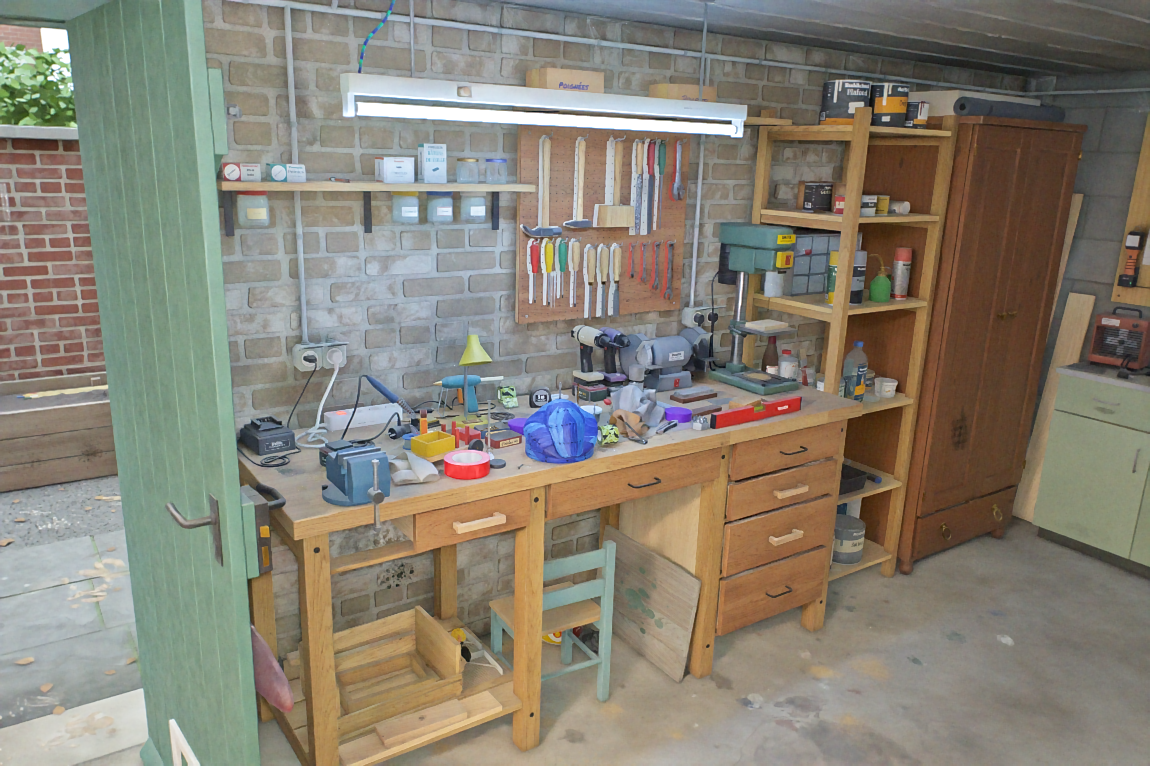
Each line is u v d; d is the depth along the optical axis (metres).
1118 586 3.698
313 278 2.499
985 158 3.290
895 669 3.036
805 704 2.823
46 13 1.981
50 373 4.892
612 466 2.438
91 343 4.973
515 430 2.563
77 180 4.749
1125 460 3.749
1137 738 2.711
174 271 1.580
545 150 2.753
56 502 4.197
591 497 2.434
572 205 2.888
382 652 2.652
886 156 3.533
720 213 3.332
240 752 1.713
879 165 3.565
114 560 3.632
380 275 2.612
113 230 1.908
